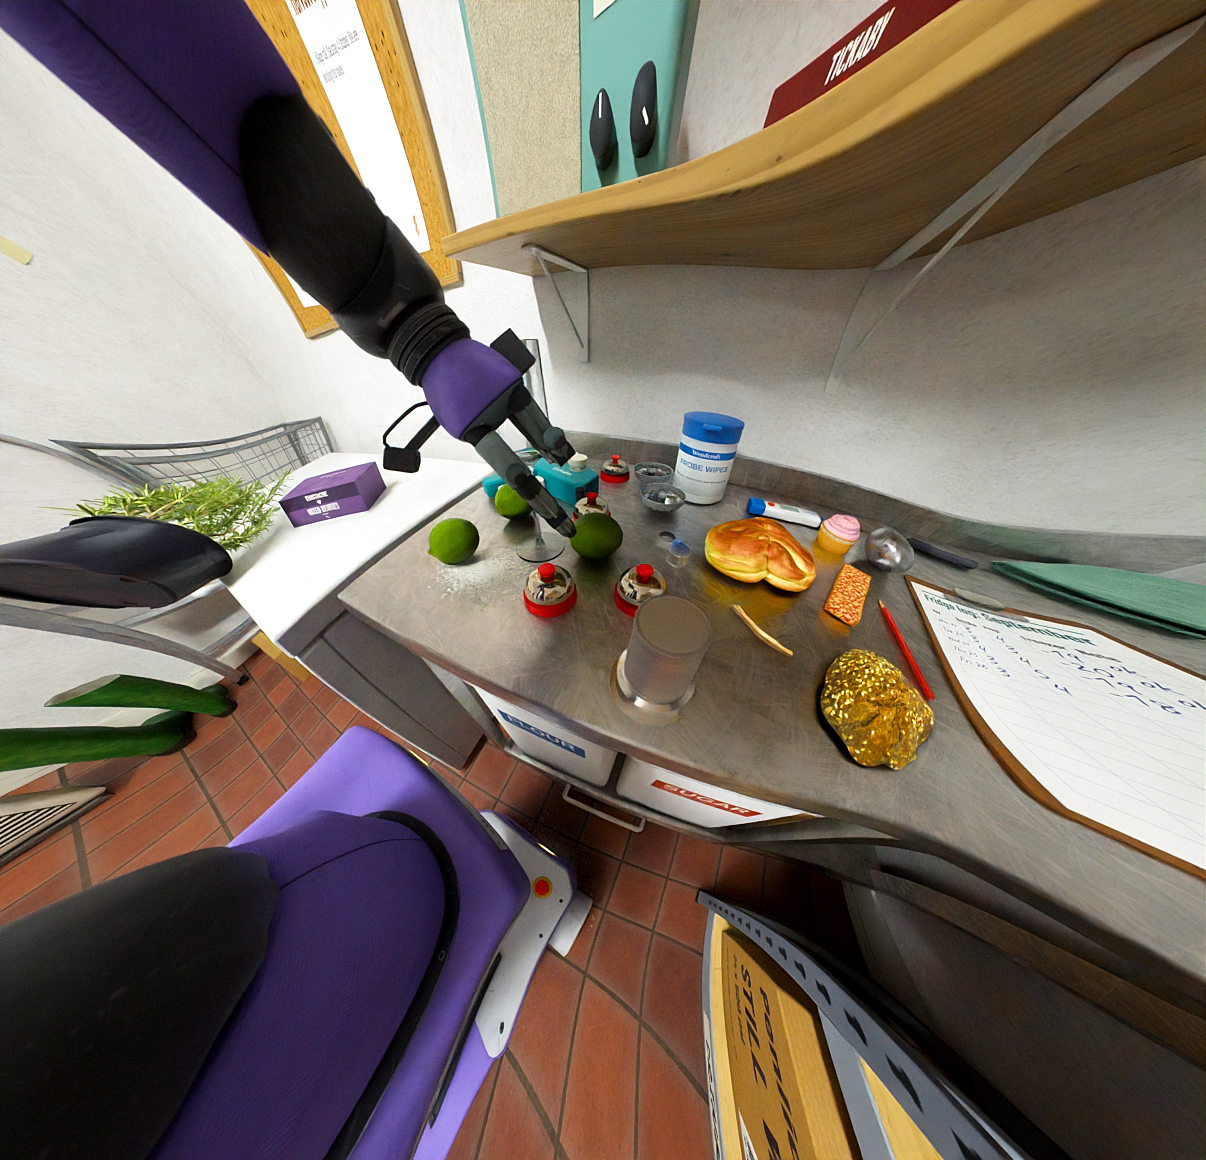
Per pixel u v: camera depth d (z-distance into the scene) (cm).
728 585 34.4
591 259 35.7
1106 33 14.1
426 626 29.8
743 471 54.2
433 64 32.1
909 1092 20.9
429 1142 33.0
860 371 35.8
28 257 67.4
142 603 32.2
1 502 69.0
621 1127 42.2
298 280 11.8
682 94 21.9
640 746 21.2
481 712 68.4
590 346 51.4
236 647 110.9
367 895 12.7
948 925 44.5
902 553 32.2
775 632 28.9
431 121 34.6
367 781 24.4
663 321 43.8
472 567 37.1
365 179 40.7
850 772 18.1
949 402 32.8
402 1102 12.8
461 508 49.2
